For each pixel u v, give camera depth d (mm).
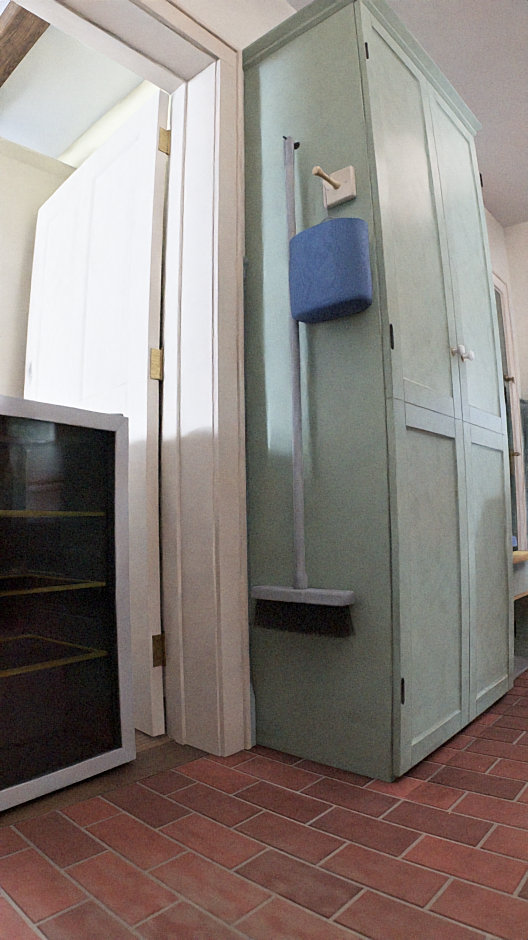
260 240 1524
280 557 1418
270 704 1413
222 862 876
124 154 1773
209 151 1506
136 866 859
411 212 1428
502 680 1675
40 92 2251
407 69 1534
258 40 1542
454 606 1432
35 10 1283
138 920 714
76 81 2208
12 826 962
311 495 1365
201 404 1457
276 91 1519
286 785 1183
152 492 1530
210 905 755
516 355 3491
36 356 2162
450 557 1428
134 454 1569
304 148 1435
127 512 1344
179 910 741
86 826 986
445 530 1414
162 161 1624
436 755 1306
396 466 1221
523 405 3469
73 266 1984
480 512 1611
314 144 1413
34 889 770
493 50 2056
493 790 1092
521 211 3364
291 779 1214
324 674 1309
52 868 832
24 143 2601
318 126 1406
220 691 1368
